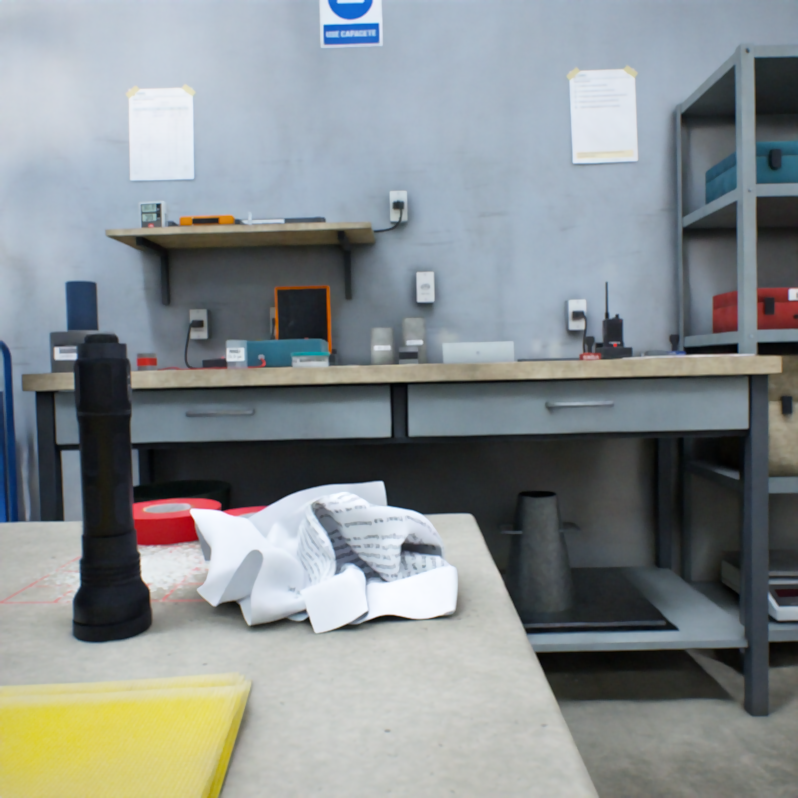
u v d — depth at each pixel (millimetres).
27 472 2369
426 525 391
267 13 2302
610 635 1728
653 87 2292
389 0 2294
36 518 2374
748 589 1673
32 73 2320
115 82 2317
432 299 2283
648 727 1634
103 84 2318
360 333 2335
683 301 2298
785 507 2336
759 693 1664
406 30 2297
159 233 2074
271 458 2355
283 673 290
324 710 258
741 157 1845
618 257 2314
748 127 1836
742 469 1883
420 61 2300
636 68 2291
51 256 2341
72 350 1673
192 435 1663
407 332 2213
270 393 1657
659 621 1767
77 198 2333
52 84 2320
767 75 1953
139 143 2321
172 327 2344
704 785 1402
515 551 1955
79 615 330
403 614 347
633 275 2315
